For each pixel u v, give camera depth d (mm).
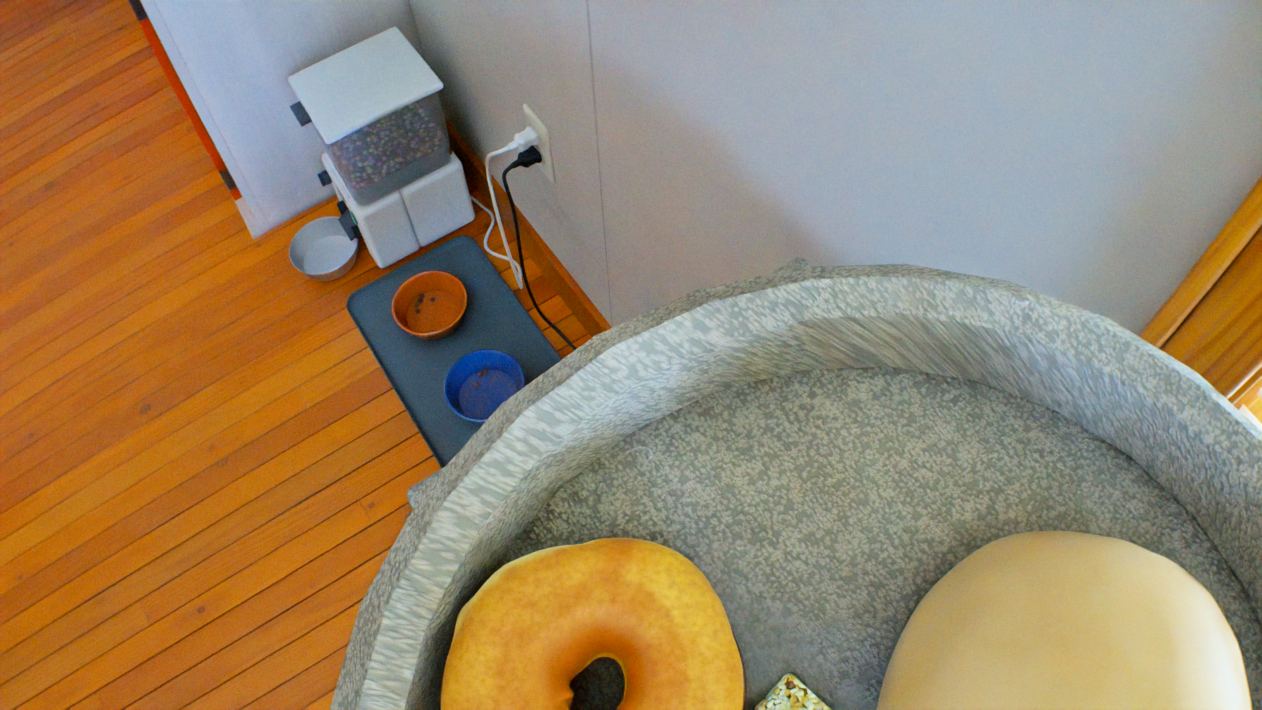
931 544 308
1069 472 321
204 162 1791
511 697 246
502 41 1195
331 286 1626
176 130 1844
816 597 299
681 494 318
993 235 567
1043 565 246
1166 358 295
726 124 795
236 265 1653
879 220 671
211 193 1747
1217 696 210
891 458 325
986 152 532
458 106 1586
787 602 299
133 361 1547
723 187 867
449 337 1566
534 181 1415
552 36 1033
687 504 316
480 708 244
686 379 314
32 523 1382
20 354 1555
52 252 1680
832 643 291
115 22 2061
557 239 1475
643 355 296
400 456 1456
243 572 1352
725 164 838
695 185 918
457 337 1566
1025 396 332
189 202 1736
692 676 249
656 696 247
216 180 1765
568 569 265
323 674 1276
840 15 580
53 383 1524
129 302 1613
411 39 1565
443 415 1491
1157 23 377
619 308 1376
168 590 1333
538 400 283
